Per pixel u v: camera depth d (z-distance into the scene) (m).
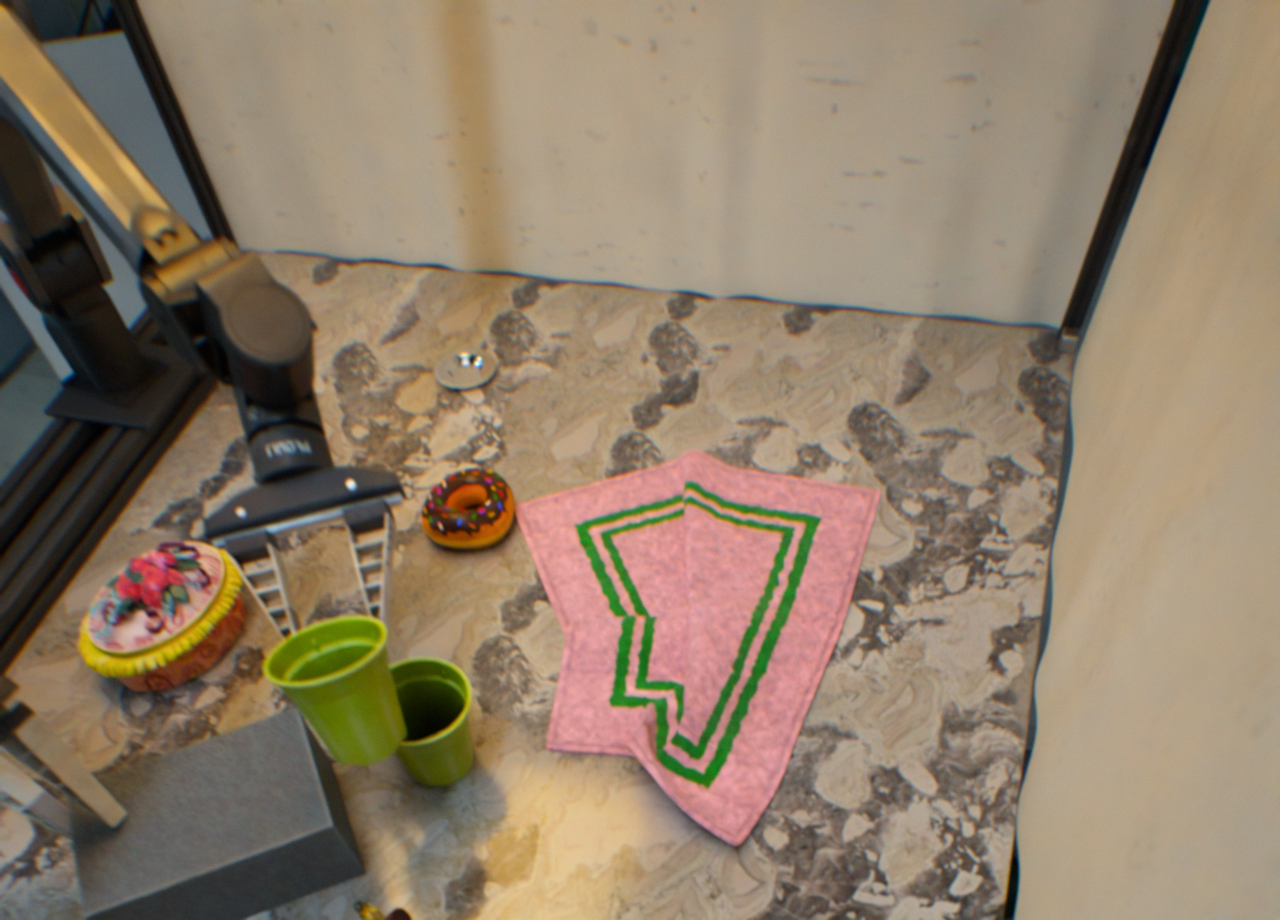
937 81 0.886
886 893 0.745
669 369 1.063
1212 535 0.472
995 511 0.927
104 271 0.944
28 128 0.648
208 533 0.687
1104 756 0.585
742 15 0.883
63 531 0.949
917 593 0.885
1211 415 0.520
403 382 1.086
